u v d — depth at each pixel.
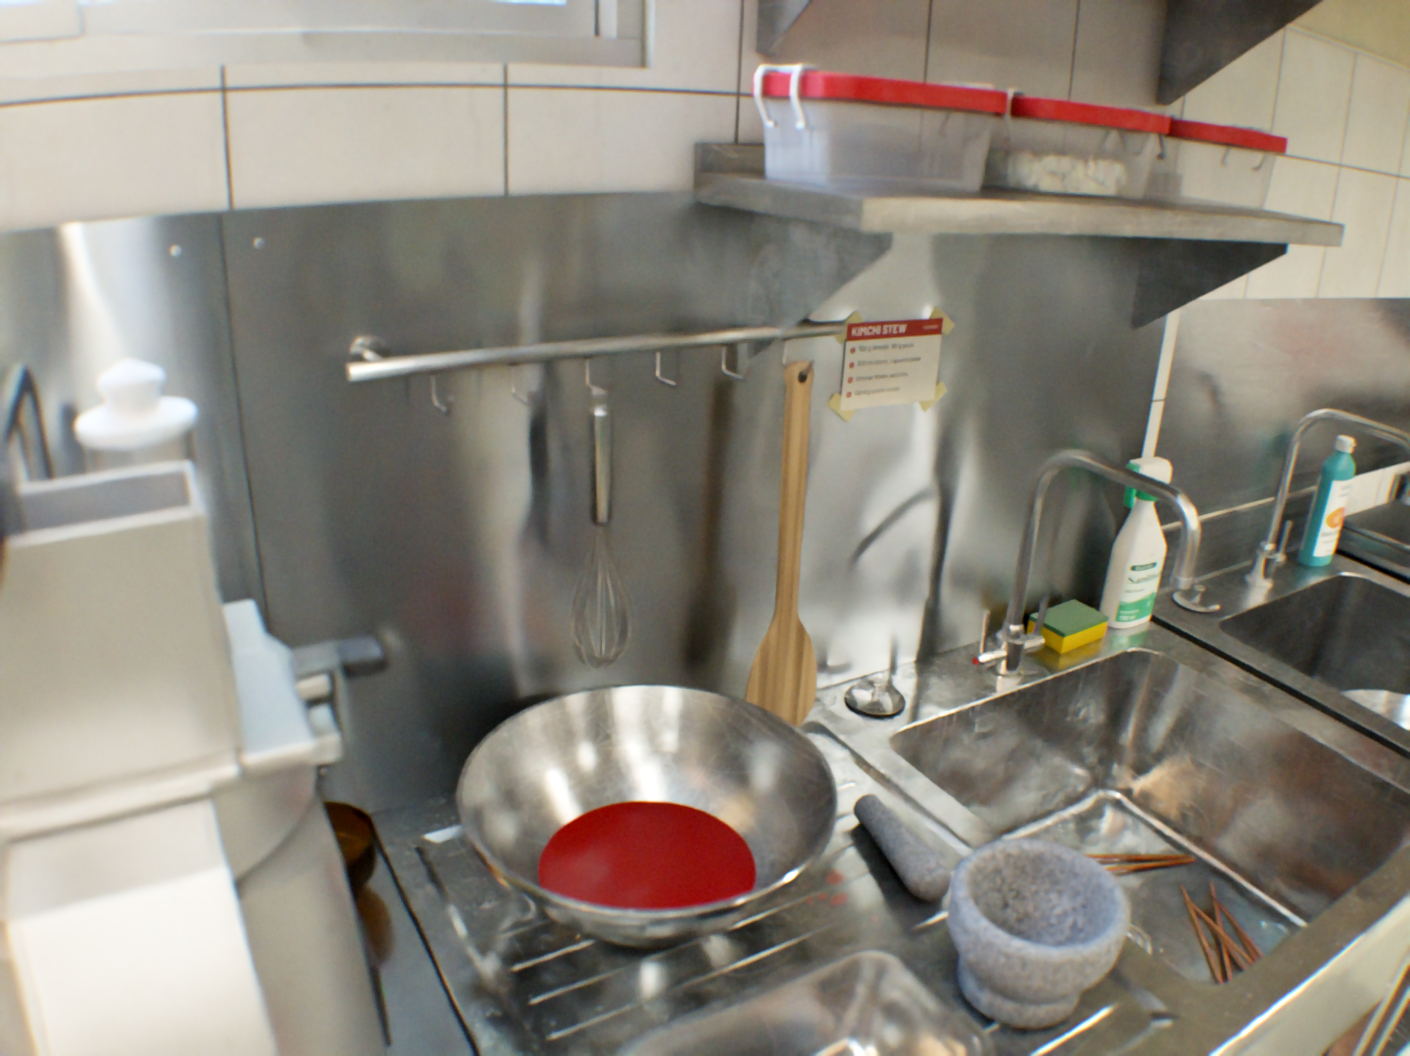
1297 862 1.343
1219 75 1.365
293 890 0.585
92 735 0.502
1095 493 1.540
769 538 1.241
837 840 1.108
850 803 1.169
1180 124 1.084
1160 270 1.375
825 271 0.977
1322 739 1.294
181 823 0.510
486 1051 0.820
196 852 0.490
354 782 1.076
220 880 0.478
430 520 1.011
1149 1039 0.843
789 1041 0.805
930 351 1.259
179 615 0.505
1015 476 1.429
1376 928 0.966
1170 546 1.700
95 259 0.767
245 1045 0.456
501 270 0.952
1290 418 1.793
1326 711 1.398
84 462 0.821
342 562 0.980
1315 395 1.815
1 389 0.538
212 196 0.806
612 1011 0.875
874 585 1.364
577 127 0.944
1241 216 1.065
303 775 0.629
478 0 0.911
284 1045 0.609
